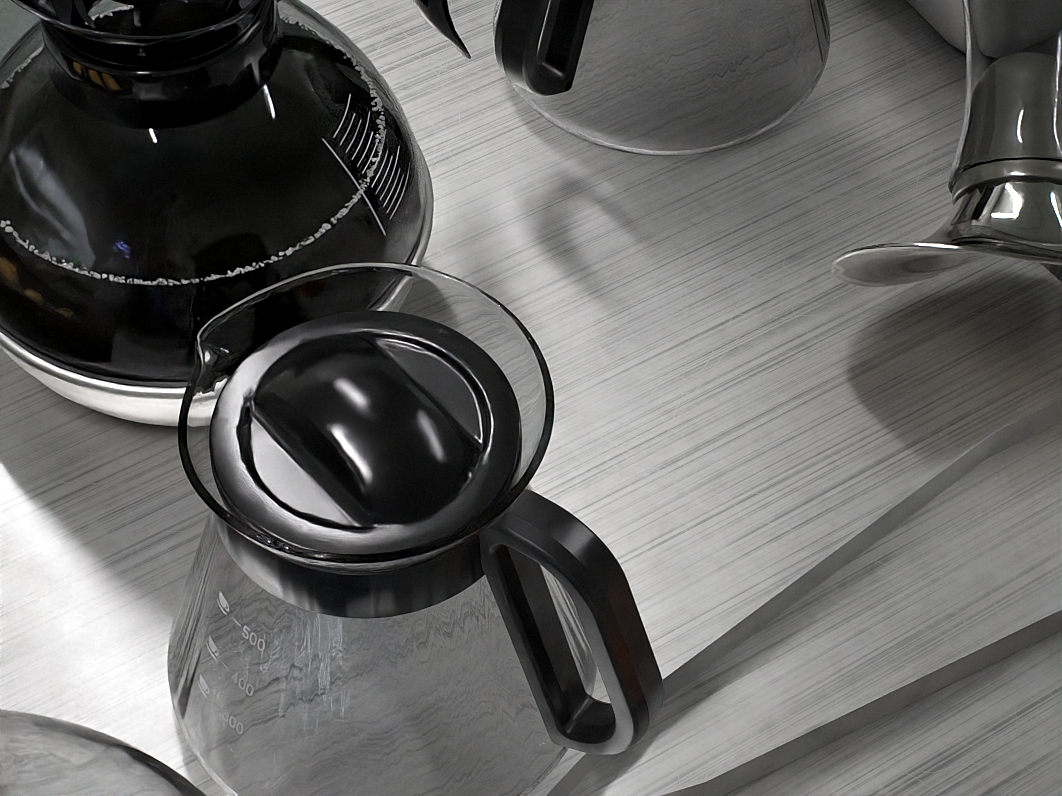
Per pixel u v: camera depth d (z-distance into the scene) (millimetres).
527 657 579
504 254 767
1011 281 761
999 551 688
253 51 638
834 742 644
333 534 539
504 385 570
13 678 654
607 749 588
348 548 536
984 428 719
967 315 751
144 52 617
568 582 537
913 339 744
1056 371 735
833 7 852
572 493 700
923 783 635
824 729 633
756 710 650
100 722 645
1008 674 659
